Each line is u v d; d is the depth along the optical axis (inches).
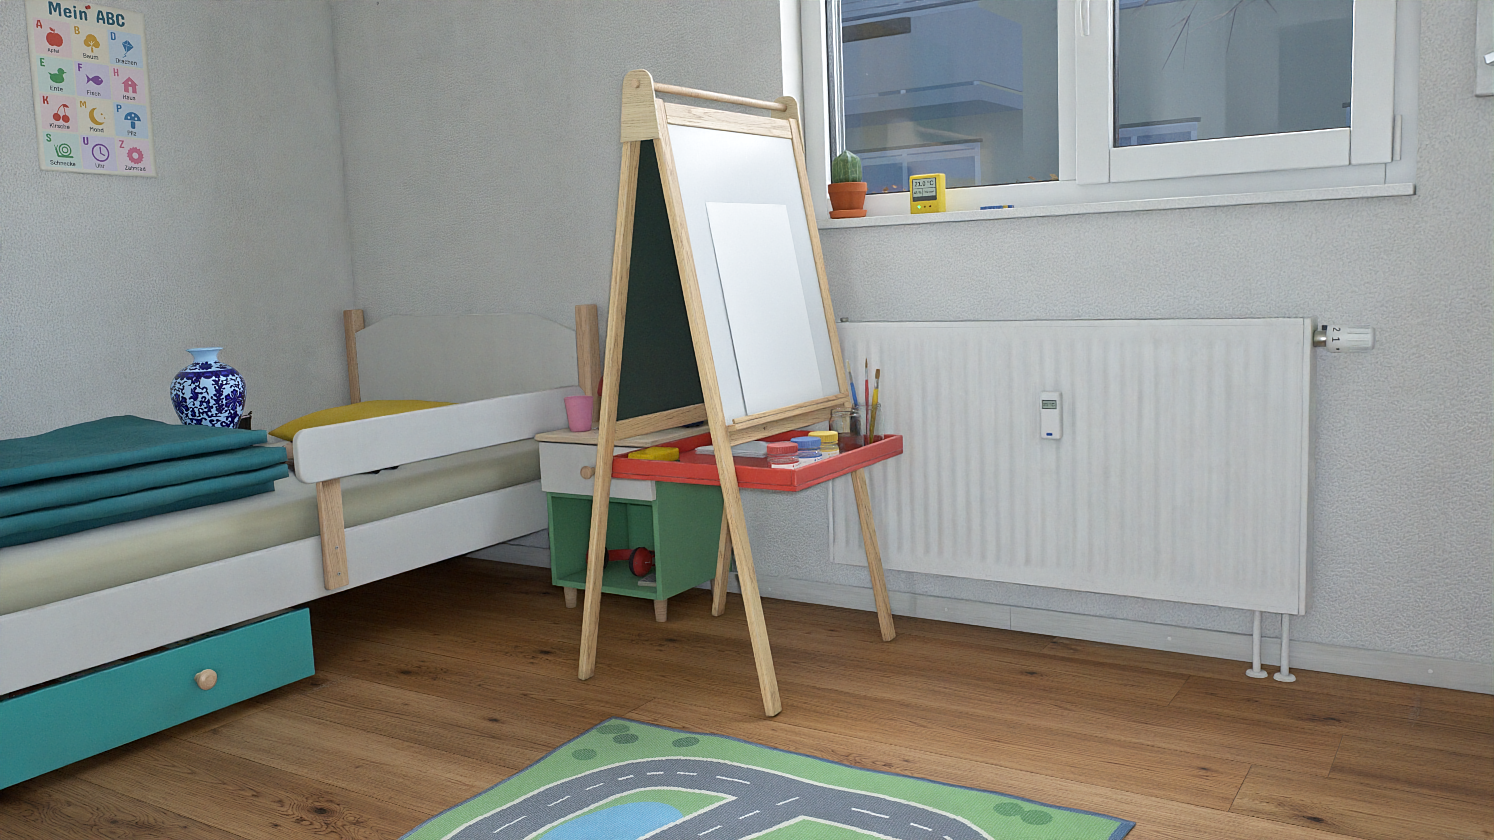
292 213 138.48
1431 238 84.49
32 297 114.65
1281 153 91.43
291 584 95.09
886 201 110.41
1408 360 86.25
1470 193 82.89
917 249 105.57
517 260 131.06
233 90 131.63
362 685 97.90
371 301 144.58
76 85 117.35
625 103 86.66
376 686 97.52
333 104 142.69
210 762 83.42
